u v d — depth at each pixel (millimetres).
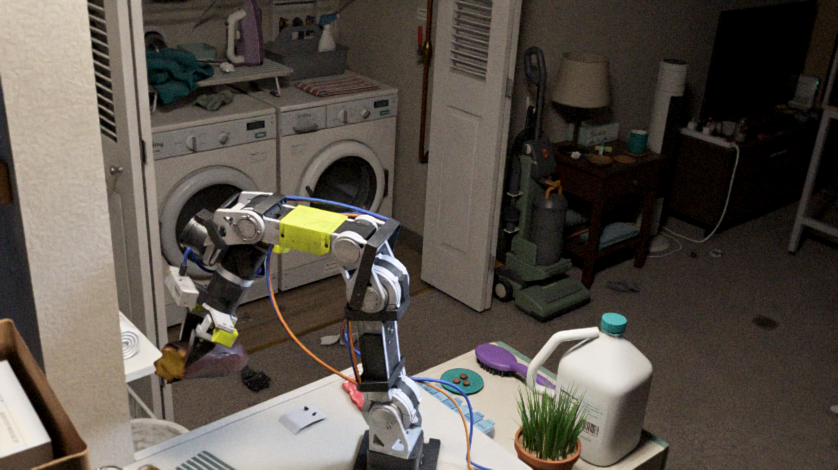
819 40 5025
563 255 4268
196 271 3348
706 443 2949
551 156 3626
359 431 1437
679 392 3223
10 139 1045
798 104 5102
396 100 3757
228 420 1444
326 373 3208
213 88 3577
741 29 4415
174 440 1389
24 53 1020
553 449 1432
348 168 4069
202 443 1386
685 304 3867
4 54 1006
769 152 4488
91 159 1120
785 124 4705
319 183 4176
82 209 1136
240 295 1247
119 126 2389
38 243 1114
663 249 4377
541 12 3706
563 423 1409
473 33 3318
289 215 1206
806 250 4490
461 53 3374
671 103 4129
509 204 3967
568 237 4042
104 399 1263
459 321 3616
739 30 4406
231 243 1215
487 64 3282
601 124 4061
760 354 3507
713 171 4384
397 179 4236
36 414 984
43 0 1013
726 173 4332
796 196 5222
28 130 1055
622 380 1478
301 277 3773
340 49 3850
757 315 3810
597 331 1512
